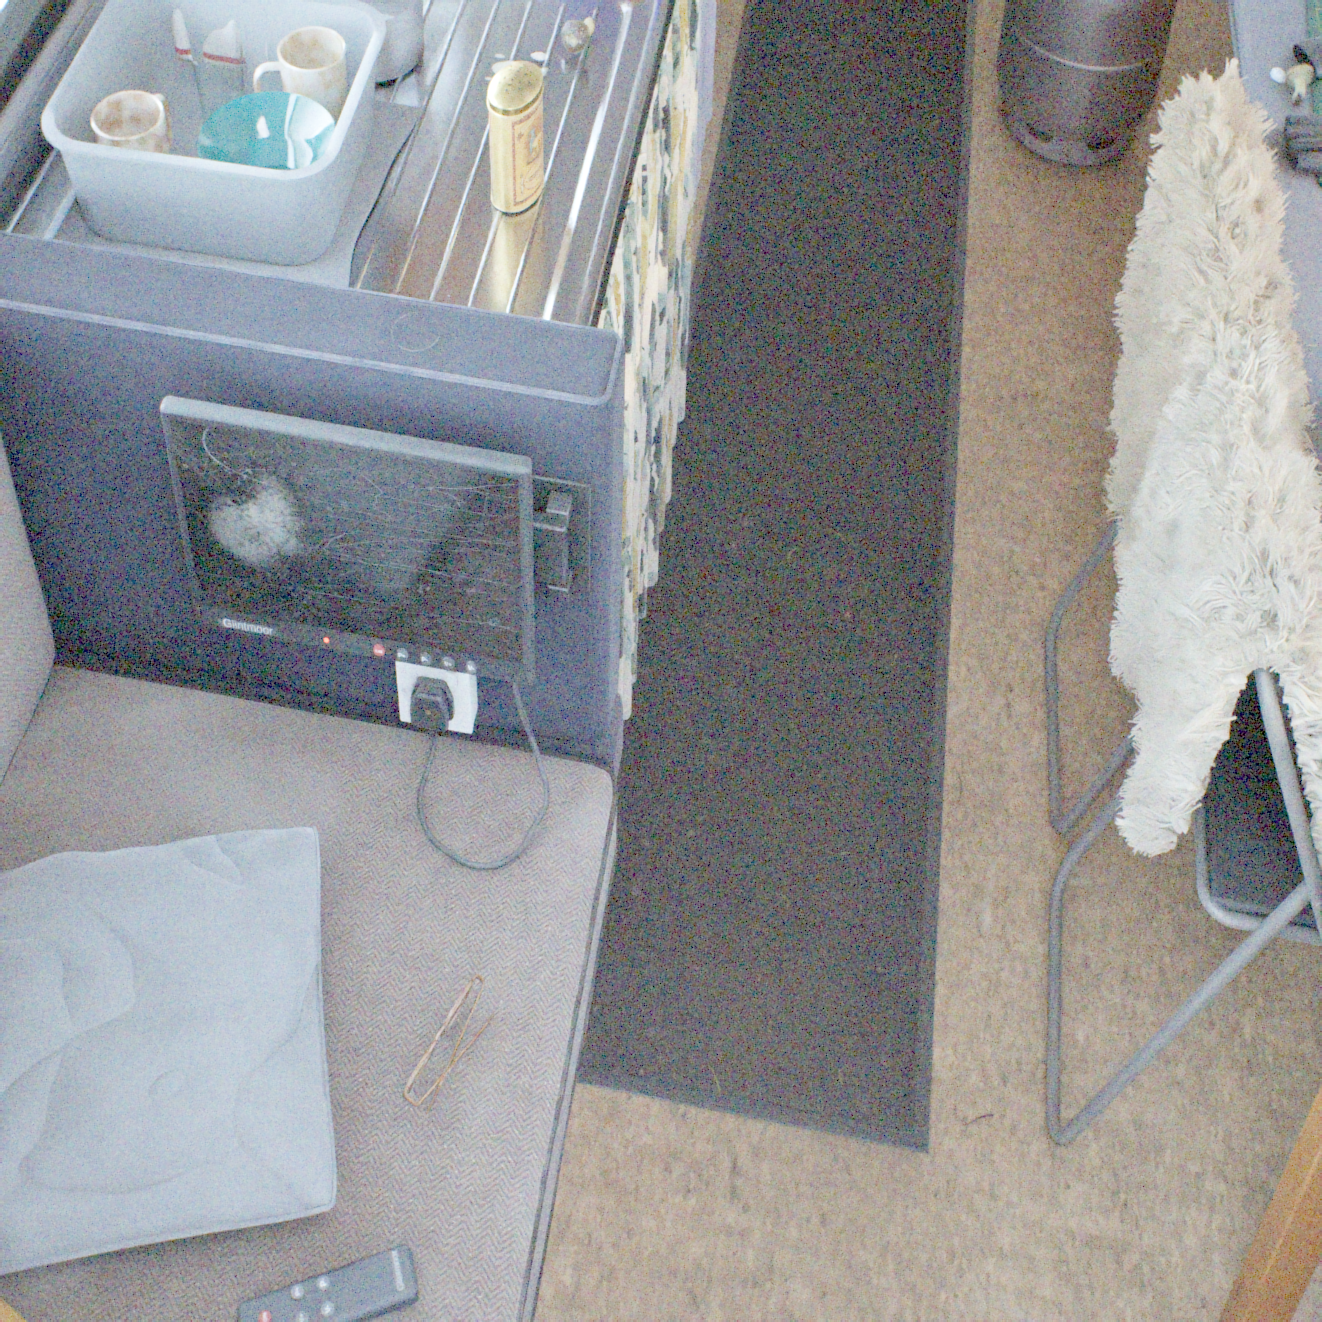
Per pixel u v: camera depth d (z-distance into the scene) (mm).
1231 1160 2385
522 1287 1623
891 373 3335
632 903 2591
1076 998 2529
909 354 3371
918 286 3498
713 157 3747
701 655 2888
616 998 2493
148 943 1665
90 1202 1542
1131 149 3826
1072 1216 2327
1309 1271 2043
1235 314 2098
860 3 4135
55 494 1904
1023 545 3079
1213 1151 2392
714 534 3058
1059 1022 2484
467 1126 1706
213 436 1723
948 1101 2422
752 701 2833
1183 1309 2256
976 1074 2449
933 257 3557
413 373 1728
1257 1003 2536
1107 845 2695
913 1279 2266
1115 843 2698
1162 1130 2408
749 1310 2233
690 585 2982
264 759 1967
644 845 2654
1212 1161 2383
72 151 1876
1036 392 3327
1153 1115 2421
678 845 2657
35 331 1775
